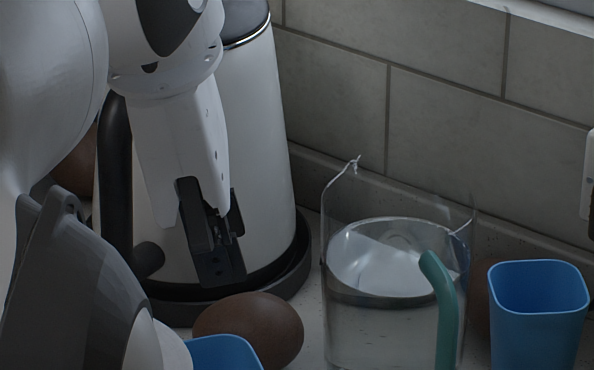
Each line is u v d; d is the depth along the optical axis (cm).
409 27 131.8
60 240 58.1
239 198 128.0
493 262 128.1
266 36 126.2
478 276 127.5
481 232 134.5
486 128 131.4
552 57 125.1
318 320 131.6
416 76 133.4
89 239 59.0
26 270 56.6
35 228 58.0
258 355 122.4
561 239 131.6
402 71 134.0
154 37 92.2
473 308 127.0
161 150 107.8
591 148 121.5
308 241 136.6
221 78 123.7
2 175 60.8
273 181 130.1
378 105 136.9
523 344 116.6
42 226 58.1
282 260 133.5
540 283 121.3
